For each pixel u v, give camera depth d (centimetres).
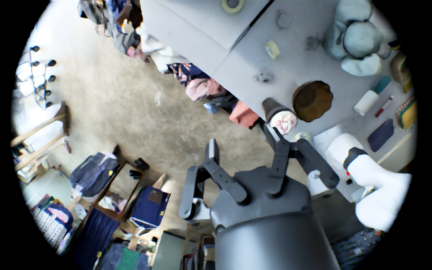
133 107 152.5
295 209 7.7
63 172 299.9
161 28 38.3
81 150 216.6
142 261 106.5
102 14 76.2
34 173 224.4
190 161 190.2
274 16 33.7
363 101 39.9
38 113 181.3
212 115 148.8
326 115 48.4
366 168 35.1
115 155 198.9
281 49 38.6
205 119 152.2
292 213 6.1
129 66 126.7
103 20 80.2
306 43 36.1
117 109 156.2
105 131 179.1
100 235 110.9
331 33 30.1
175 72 105.9
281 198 8.8
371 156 57.4
